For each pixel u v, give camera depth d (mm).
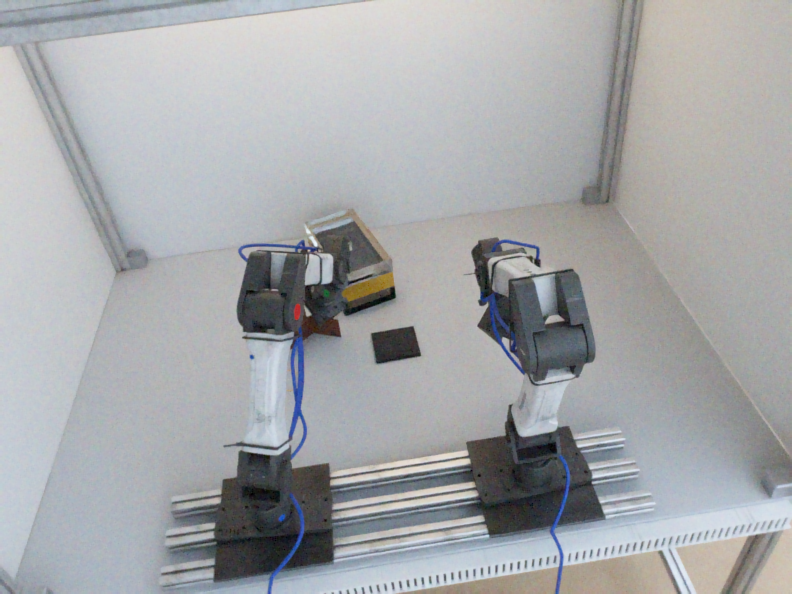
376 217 1849
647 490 1144
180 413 1404
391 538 1121
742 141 1214
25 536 1196
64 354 1444
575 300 883
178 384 1469
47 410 1337
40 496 1265
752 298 1255
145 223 1769
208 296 1696
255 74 1555
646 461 1223
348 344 1521
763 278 1211
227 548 1119
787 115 1080
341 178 1757
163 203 1738
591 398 1345
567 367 921
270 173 1722
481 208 1873
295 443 1320
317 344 1529
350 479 1210
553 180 1844
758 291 1232
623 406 1323
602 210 1843
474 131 1719
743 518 1127
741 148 1220
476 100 1665
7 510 1153
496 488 1153
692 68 1350
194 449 1329
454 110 1675
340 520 1159
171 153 1653
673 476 1195
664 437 1260
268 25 1489
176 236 1807
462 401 1366
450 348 1485
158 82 1538
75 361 1491
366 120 1662
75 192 1620
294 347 1102
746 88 1179
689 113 1387
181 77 1538
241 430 1356
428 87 1628
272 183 1741
